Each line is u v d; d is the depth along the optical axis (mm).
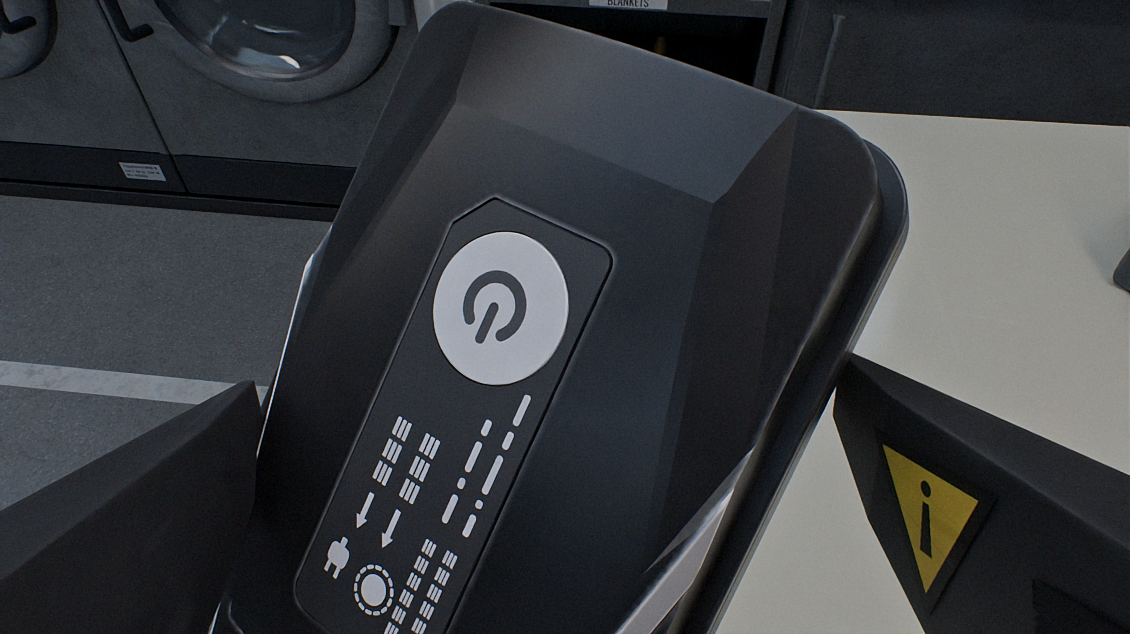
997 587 75
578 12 1858
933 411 85
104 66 1411
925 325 382
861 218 77
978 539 77
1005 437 78
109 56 1394
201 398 1349
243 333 1447
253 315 1477
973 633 79
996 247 419
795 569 300
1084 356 369
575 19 1872
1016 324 382
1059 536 66
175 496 83
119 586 75
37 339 1437
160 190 1632
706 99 81
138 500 77
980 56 1194
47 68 1429
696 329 79
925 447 84
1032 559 70
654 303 81
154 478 79
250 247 1600
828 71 1195
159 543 80
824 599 292
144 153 1560
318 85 1332
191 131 1501
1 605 61
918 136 485
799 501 319
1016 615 73
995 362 367
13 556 64
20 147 1586
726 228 79
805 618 287
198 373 1386
